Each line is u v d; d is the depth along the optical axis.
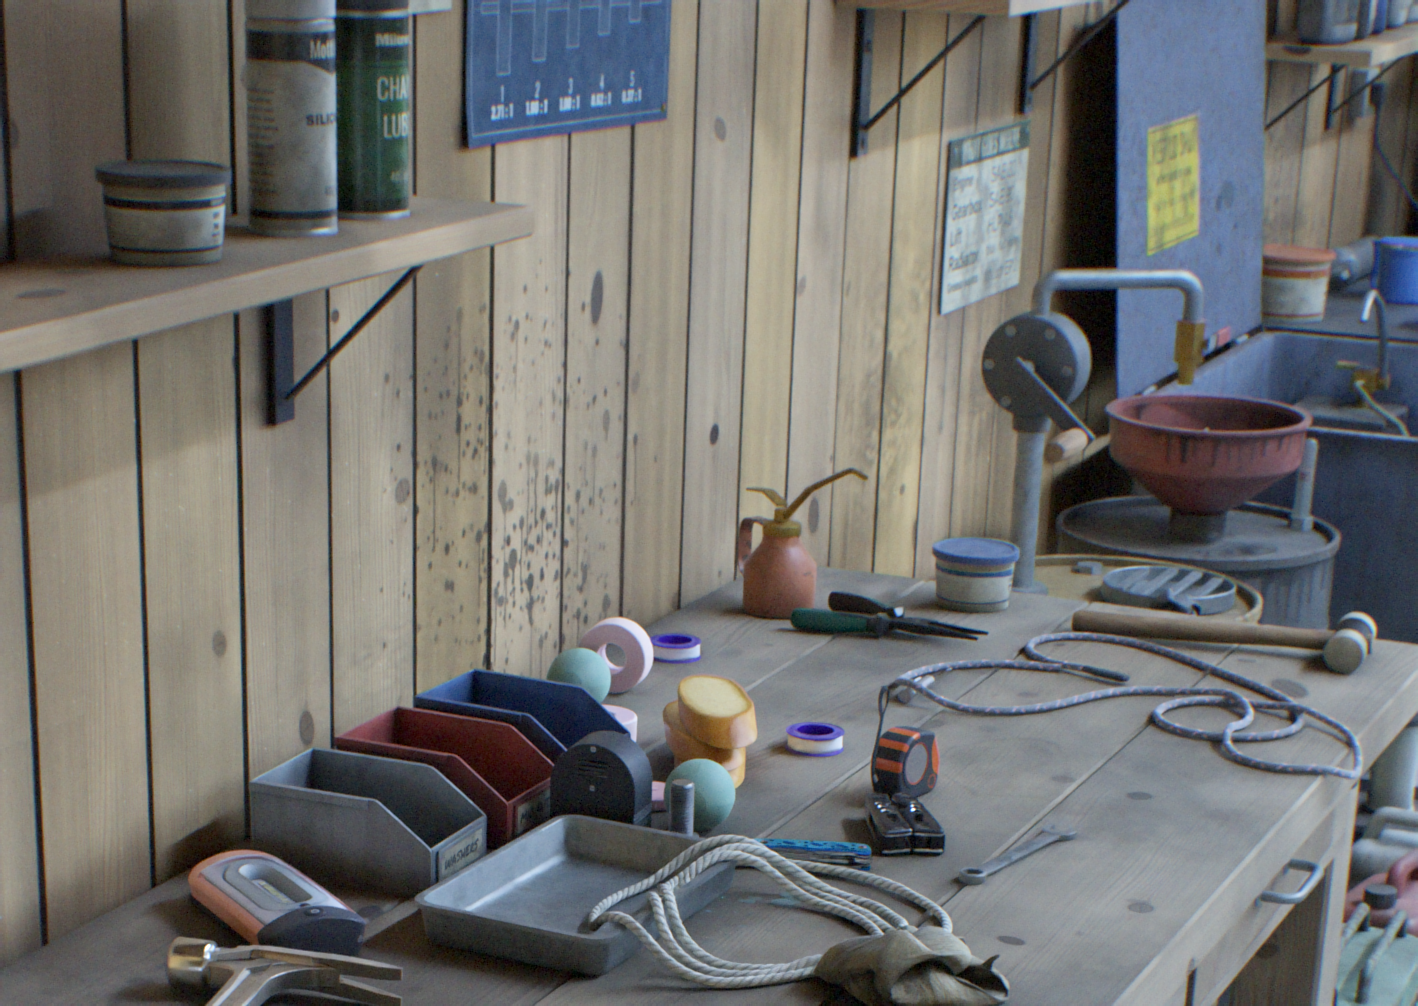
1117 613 3.168
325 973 2.192
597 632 2.931
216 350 2.372
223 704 2.476
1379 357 4.699
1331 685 3.022
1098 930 2.366
